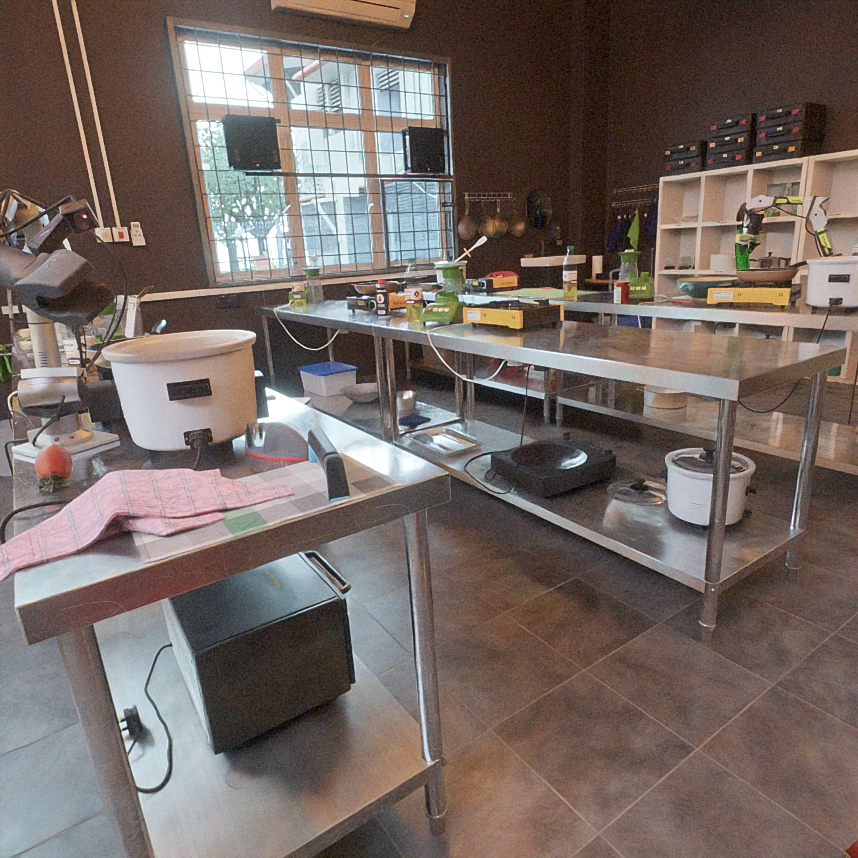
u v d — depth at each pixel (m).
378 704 1.308
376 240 5.066
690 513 1.962
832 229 4.533
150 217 3.993
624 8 5.547
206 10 3.922
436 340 2.502
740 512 1.944
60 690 1.703
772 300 2.653
